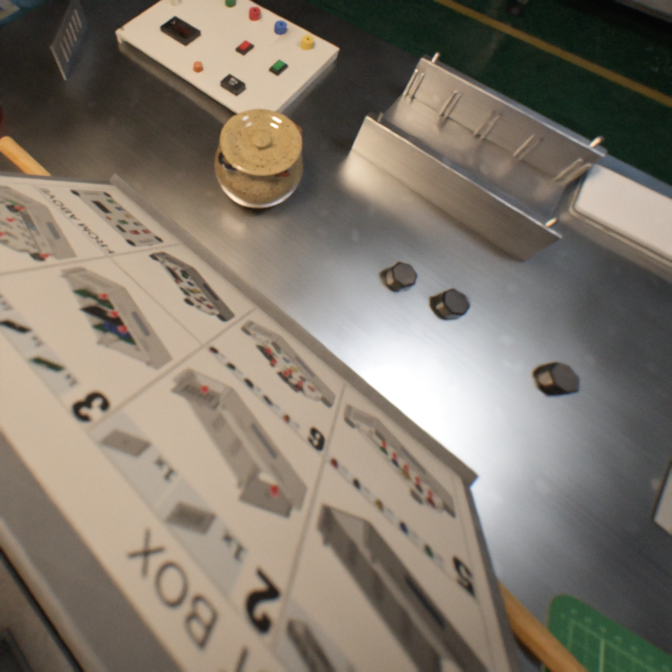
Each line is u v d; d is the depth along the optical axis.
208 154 0.567
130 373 0.246
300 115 0.604
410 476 0.323
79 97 0.620
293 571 0.193
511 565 0.350
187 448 0.221
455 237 0.505
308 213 0.521
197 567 0.170
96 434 0.197
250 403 0.287
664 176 1.566
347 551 0.222
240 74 0.619
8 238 0.295
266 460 0.247
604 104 1.751
